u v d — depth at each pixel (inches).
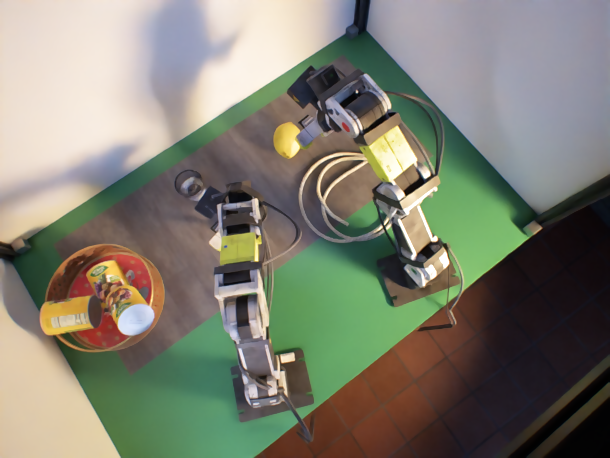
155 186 45.41
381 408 66.98
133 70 34.91
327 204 44.64
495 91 38.22
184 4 32.81
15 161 34.89
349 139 46.56
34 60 28.90
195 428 39.18
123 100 36.88
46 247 43.85
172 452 38.67
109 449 37.83
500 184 45.02
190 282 42.67
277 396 33.75
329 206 44.58
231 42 39.43
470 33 36.49
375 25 48.03
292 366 40.14
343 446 65.63
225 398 39.82
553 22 29.31
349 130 28.20
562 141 35.16
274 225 44.11
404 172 29.65
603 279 71.82
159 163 46.15
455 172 45.44
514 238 43.48
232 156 46.21
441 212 44.30
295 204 44.69
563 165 36.71
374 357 40.61
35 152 35.44
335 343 40.99
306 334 41.25
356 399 67.37
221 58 40.33
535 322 70.12
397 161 29.20
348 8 46.55
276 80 48.66
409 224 34.52
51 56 29.44
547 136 36.23
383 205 32.70
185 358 40.81
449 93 44.13
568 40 29.18
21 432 30.00
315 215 44.34
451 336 69.71
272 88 48.40
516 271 72.36
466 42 37.55
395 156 29.10
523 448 6.99
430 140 46.46
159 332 41.43
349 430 66.21
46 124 33.83
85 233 44.15
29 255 43.65
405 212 30.10
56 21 27.69
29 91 30.55
